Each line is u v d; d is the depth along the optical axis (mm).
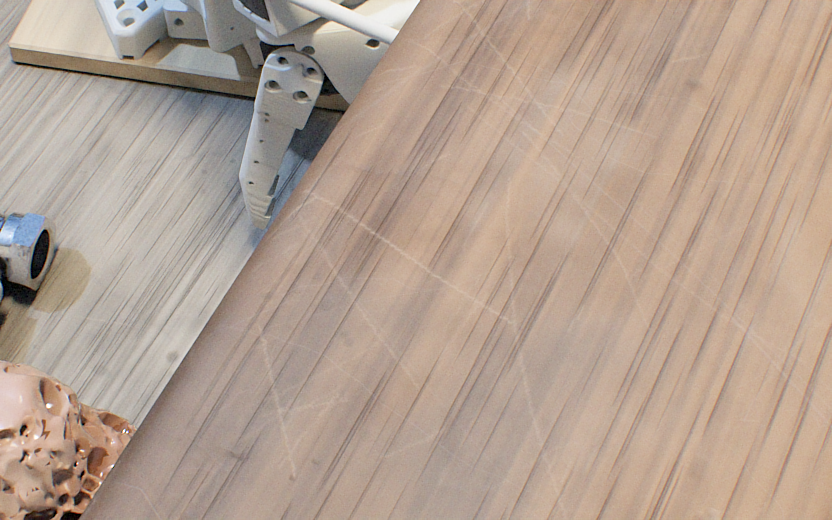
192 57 687
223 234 644
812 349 286
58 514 466
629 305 294
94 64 694
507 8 340
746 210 305
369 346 291
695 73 327
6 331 621
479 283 298
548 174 313
